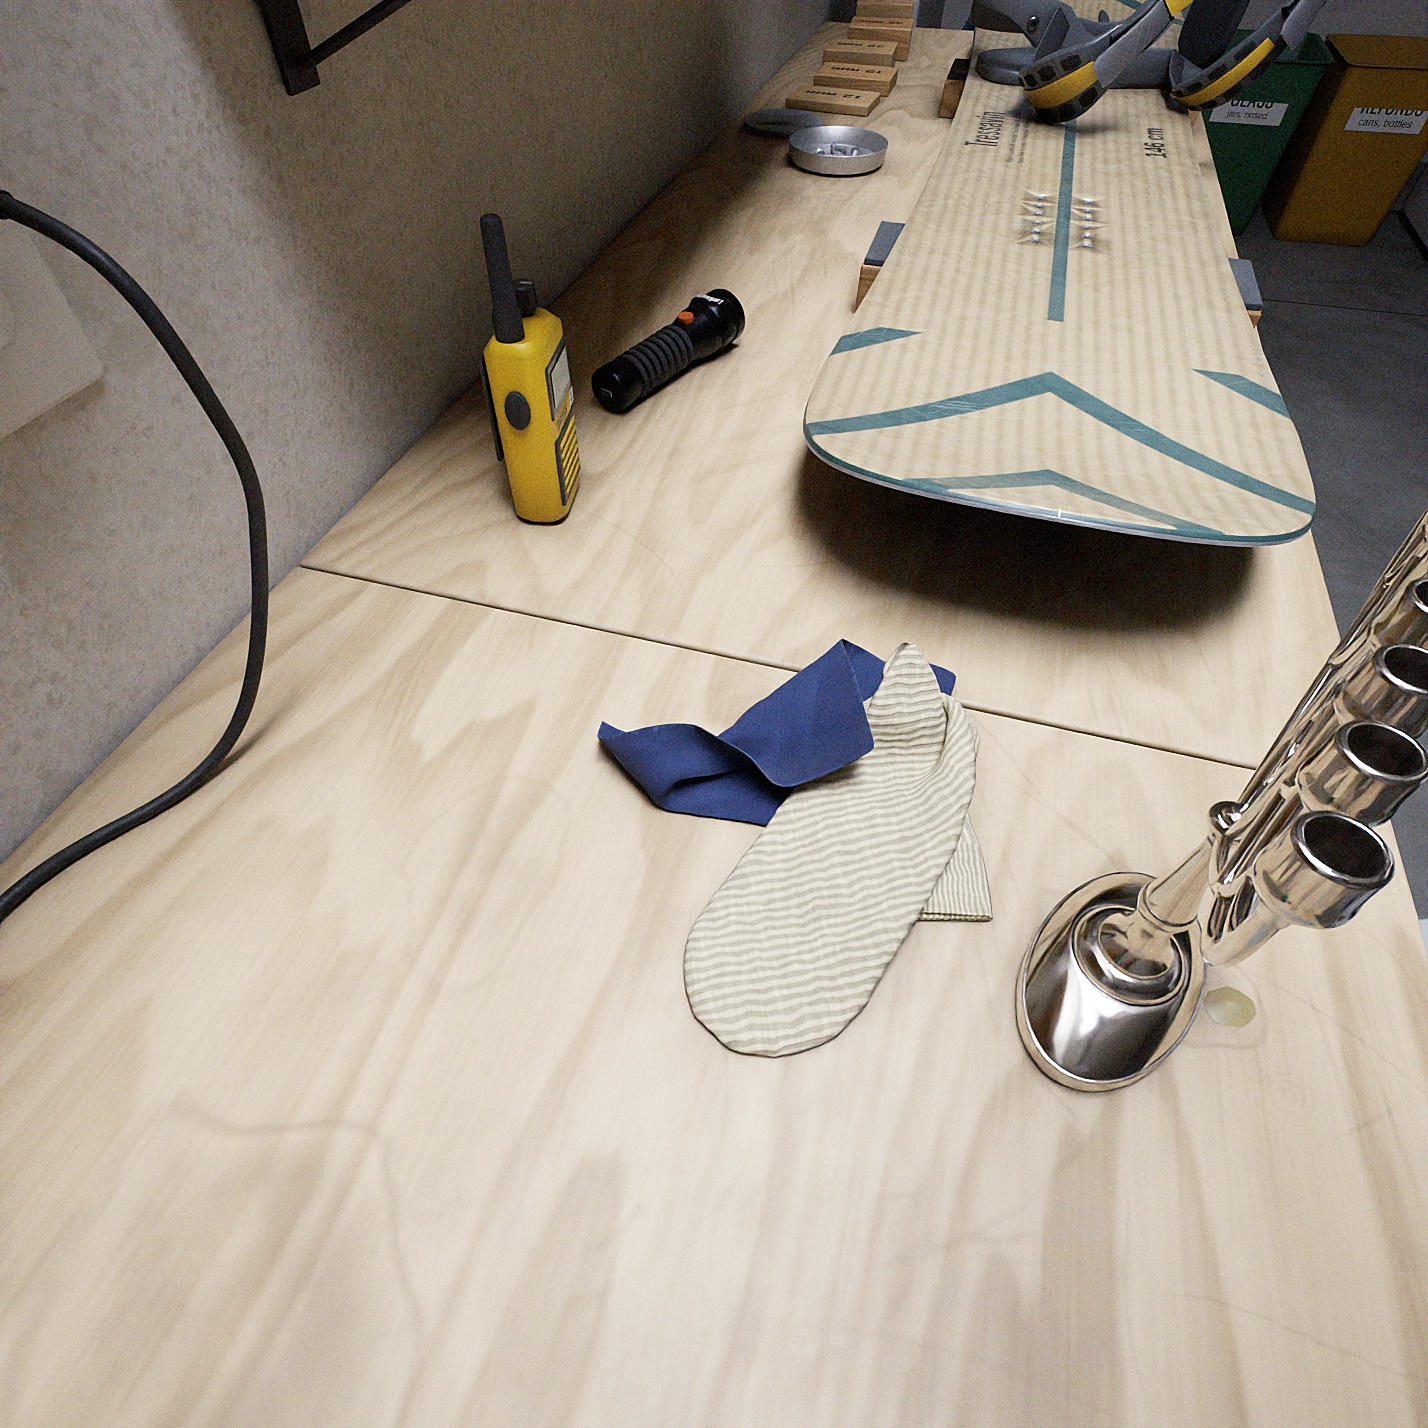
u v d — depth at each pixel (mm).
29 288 328
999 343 575
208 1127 298
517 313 437
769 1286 268
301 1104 303
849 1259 273
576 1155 293
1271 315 2778
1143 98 960
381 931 347
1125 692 437
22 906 354
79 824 381
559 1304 265
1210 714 427
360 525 526
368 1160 291
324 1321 262
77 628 382
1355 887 124
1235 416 515
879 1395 251
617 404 605
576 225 757
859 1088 308
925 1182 287
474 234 609
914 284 635
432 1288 267
